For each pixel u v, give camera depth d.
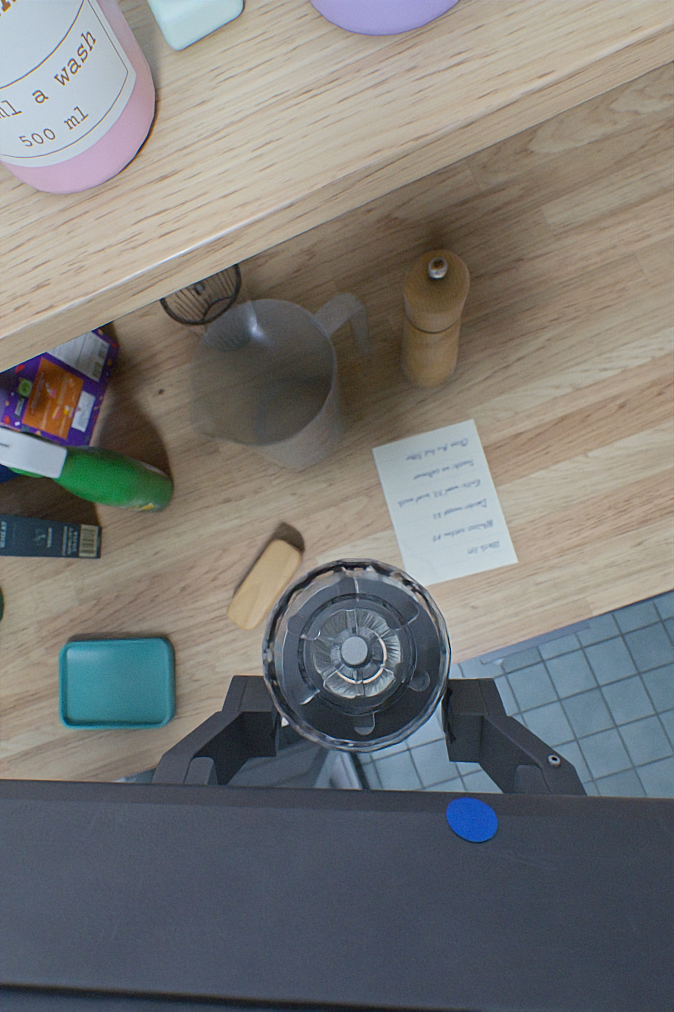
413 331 0.429
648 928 0.086
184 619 0.553
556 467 0.507
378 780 1.361
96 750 0.554
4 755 0.571
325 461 0.545
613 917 0.088
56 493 0.593
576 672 1.310
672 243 0.510
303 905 0.091
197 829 0.105
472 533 0.513
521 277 0.531
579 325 0.517
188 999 0.081
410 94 0.205
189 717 0.541
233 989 0.081
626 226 0.519
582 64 0.196
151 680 0.546
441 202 0.553
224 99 0.219
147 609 0.561
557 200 0.533
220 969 0.083
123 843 0.103
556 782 0.120
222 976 0.082
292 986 0.081
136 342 0.595
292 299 0.569
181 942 0.087
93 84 0.186
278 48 0.217
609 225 0.522
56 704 0.567
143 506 0.524
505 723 0.138
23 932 0.089
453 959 0.083
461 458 0.522
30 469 0.366
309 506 0.543
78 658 0.562
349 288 0.560
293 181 0.210
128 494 0.486
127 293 0.226
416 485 0.527
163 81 0.224
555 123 0.541
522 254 0.533
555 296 0.524
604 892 0.091
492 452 0.518
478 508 0.514
